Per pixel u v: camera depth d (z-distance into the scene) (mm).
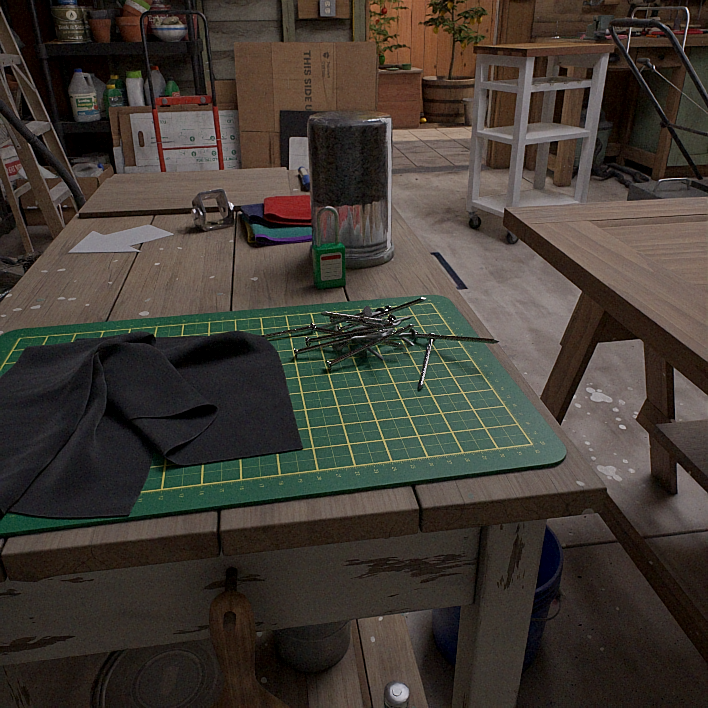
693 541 1465
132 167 3964
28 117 4111
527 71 2922
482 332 620
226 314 658
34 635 458
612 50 3093
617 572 1388
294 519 395
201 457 445
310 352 582
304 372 550
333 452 450
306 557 461
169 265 797
